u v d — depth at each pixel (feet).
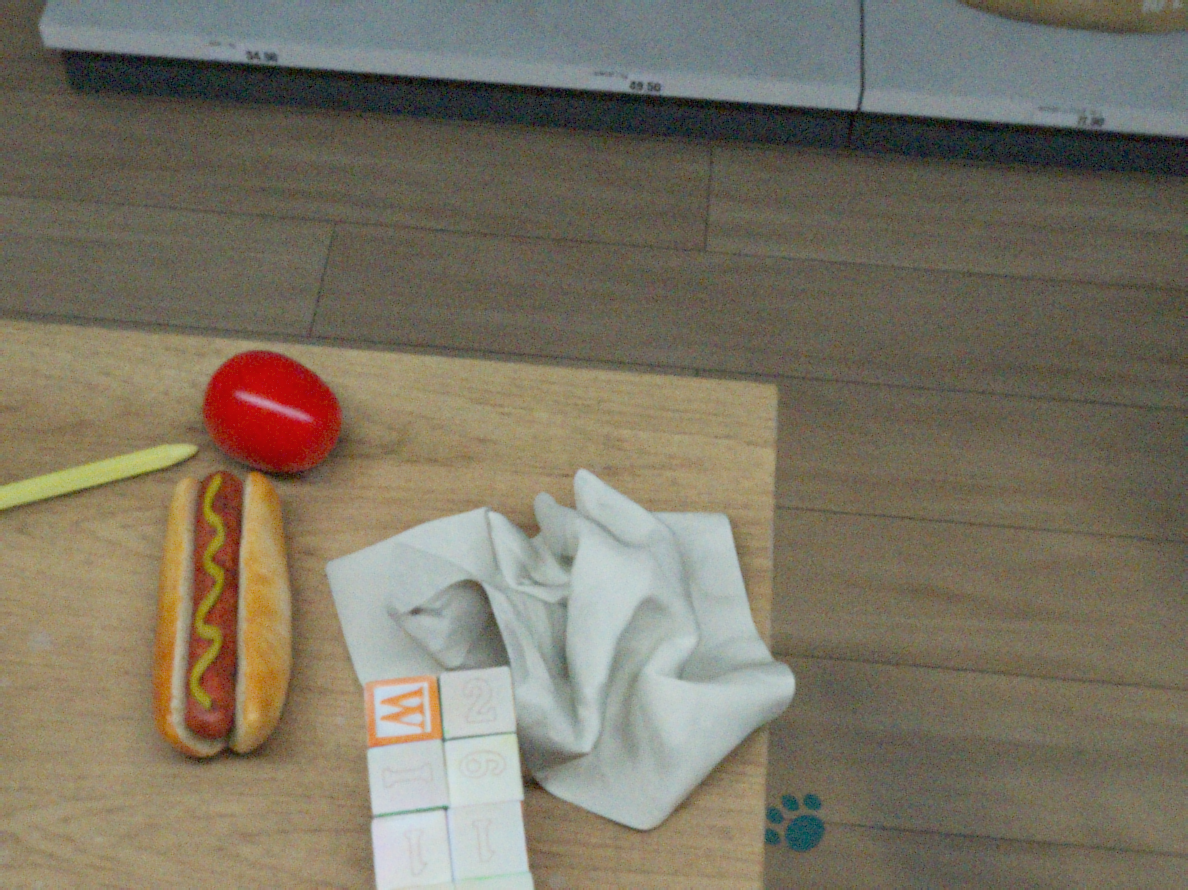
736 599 2.879
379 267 6.730
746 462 3.058
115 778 2.690
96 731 2.735
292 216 6.871
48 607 2.861
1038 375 6.497
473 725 2.322
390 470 3.032
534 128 7.181
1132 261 6.833
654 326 6.591
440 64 6.788
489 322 6.585
